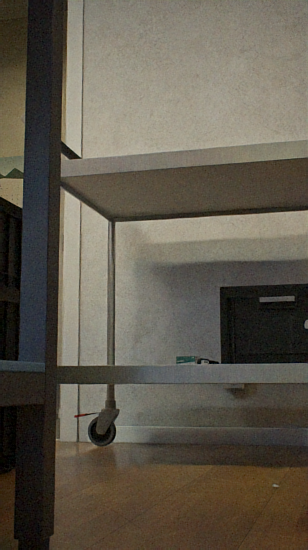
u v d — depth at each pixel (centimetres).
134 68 278.4
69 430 261.5
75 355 265.3
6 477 161.3
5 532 101.1
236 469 175.2
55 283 93.6
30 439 88.4
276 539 96.1
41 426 88.3
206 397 251.9
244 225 257.9
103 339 264.7
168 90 273.4
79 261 270.8
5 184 479.0
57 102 97.0
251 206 237.0
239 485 147.5
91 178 204.3
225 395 250.4
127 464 186.9
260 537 97.3
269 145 183.9
